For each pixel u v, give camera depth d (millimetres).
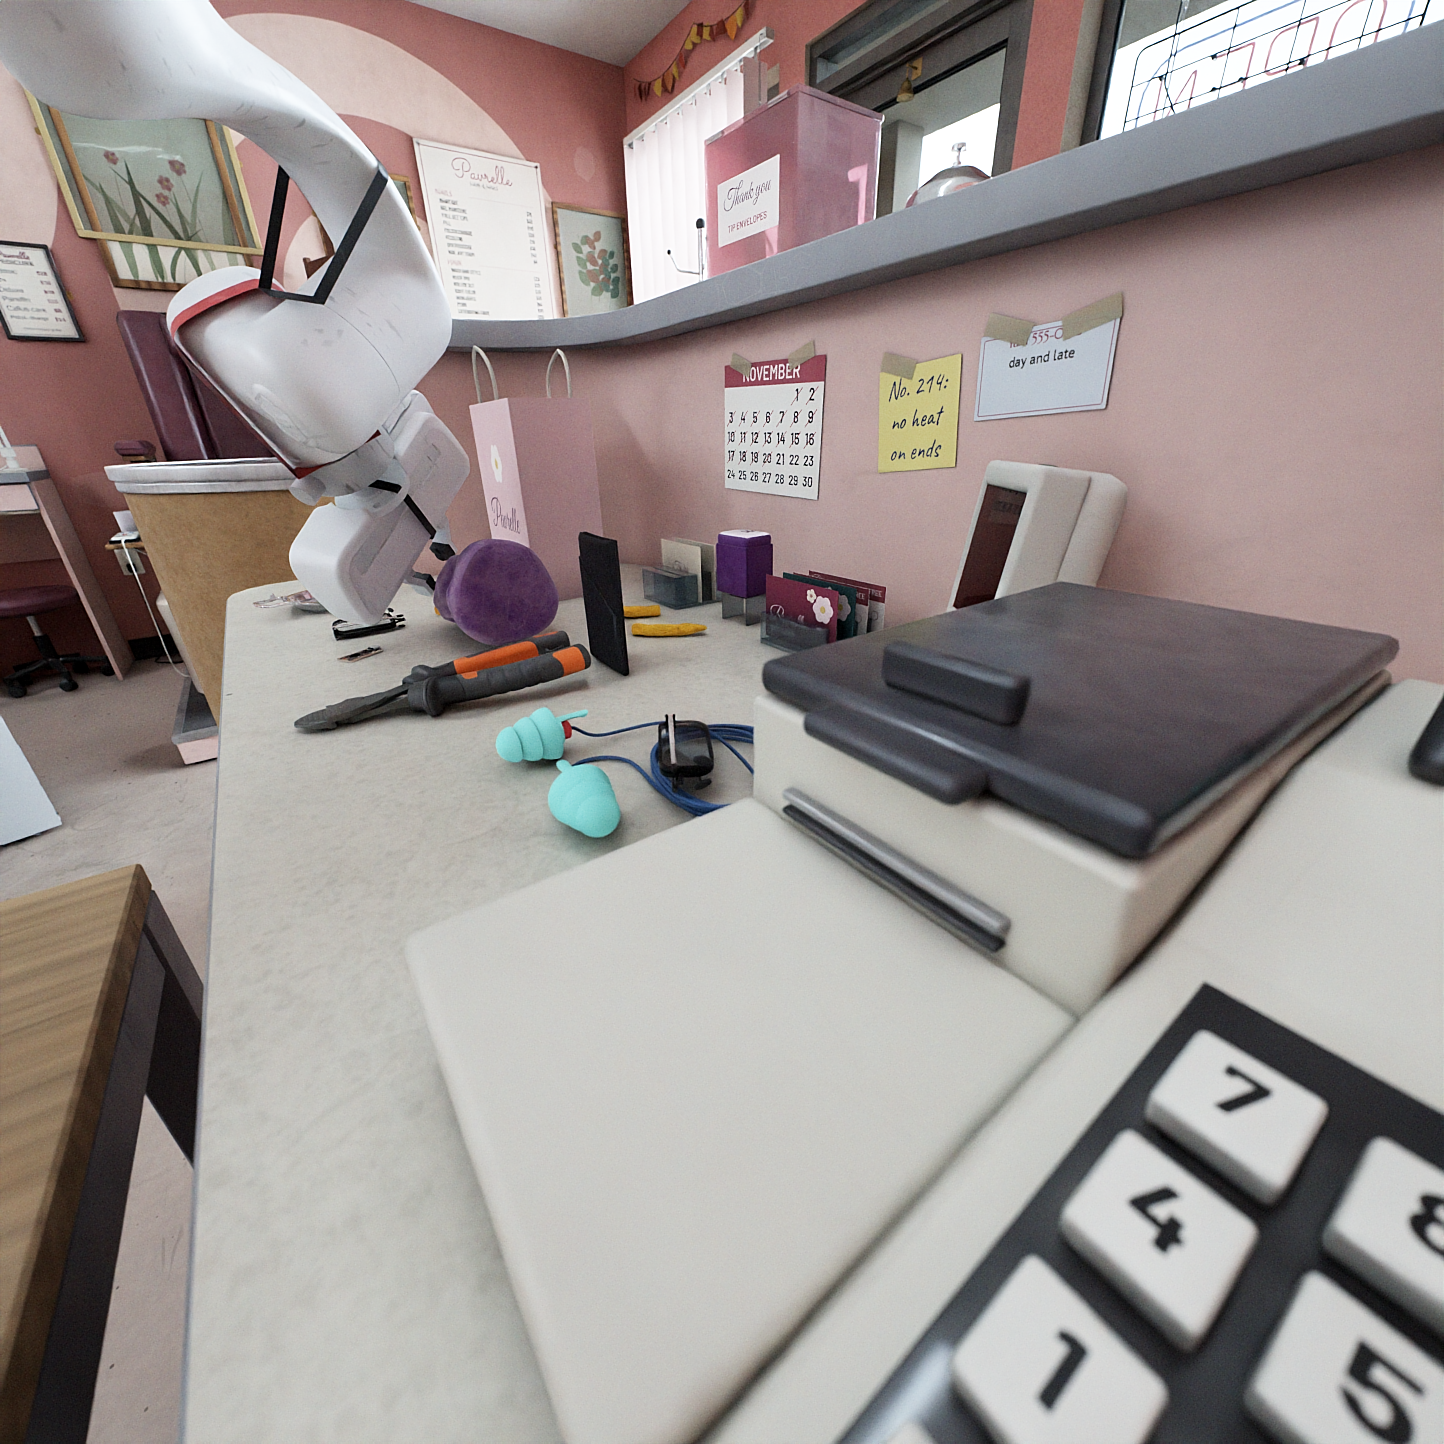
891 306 480
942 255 407
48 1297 160
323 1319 133
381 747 380
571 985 149
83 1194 190
